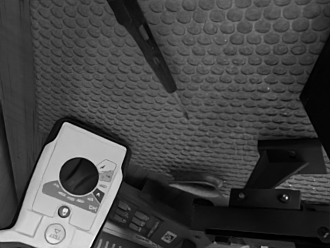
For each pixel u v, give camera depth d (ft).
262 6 0.651
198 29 0.732
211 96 0.897
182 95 0.923
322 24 0.650
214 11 0.686
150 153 1.231
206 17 0.703
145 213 1.388
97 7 0.753
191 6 0.690
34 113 1.208
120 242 1.712
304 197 1.208
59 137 1.092
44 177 1.020
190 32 0.744
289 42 0.701
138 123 1.091
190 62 0.817
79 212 1.013
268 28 0.687
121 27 0.782
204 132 1.039
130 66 0.882
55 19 0.814
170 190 1.450
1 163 1.664
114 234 1.727
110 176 1.099
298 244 0.811
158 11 0.721
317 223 0.805
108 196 1.070
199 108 0.950
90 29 0.812
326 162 1.006
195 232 0.941
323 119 0.699
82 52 0.885
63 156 1.070
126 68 0.892
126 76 0.918
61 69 0.965
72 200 1.021
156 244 1.766
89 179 1.063
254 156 1.076
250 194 0.925
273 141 0.955
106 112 1.086
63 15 0.797
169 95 0.937
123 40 0.814
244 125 0.961
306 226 0.811
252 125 0.952
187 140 1.099
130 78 0.921
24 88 1.093
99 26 0.797
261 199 0.903
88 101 1.061
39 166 1.036
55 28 0.839
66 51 0.897
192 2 0.682
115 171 1.113
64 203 1.008
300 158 0.946
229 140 1.040
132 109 1.036
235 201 0.932
